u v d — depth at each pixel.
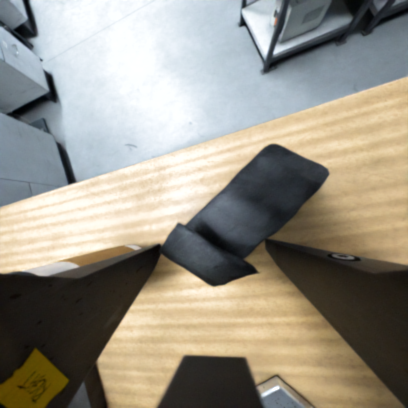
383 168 0.118
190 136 1.091
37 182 1.001
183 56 1.118
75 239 0.184
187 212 0.153
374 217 0.119
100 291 0.050
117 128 1.234
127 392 0.164
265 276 0.135
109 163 1.244
